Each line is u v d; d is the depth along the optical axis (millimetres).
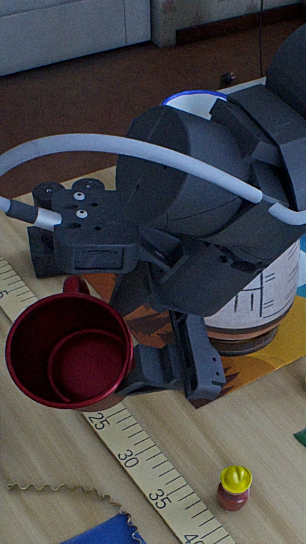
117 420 581
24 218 349
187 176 303
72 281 480
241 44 2593
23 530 519
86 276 685
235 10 2586
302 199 333
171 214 316
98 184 631
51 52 2351
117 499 541
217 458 572
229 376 622
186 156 280
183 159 278
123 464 555
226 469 518
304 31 327
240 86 993
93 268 377
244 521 539
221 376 428
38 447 564
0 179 1981
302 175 327
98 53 2470
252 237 358
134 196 332
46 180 1994
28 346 489
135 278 486
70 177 2010
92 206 370
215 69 2461
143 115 325
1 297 656
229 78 2383
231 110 330
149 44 2539
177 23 2485
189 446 577
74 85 2323
